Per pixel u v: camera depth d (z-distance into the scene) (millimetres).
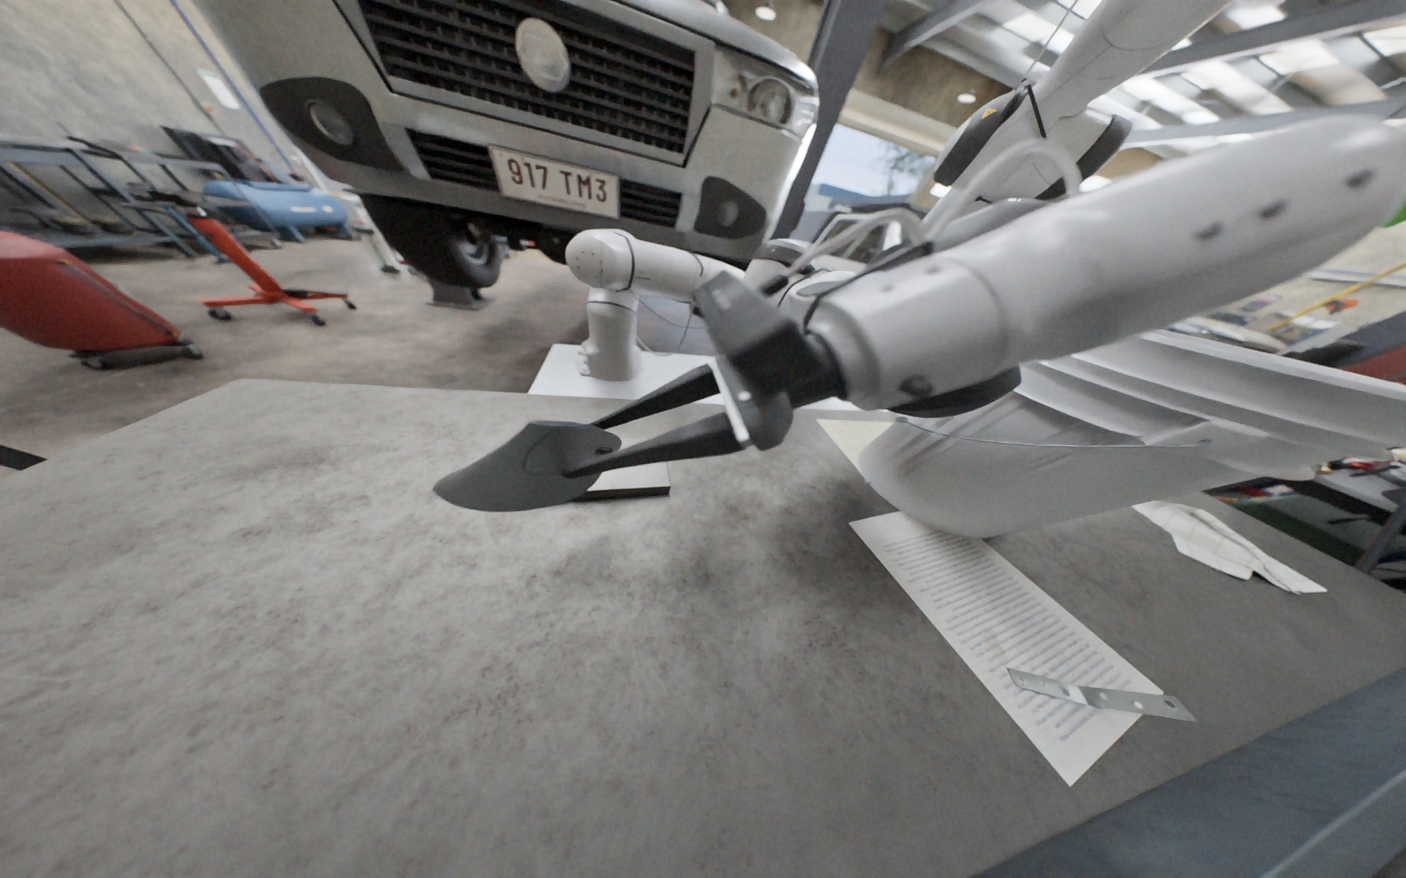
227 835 156
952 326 110
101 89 2531
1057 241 104
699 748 212
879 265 131
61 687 185
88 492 278
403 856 160
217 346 1695
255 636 219
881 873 182
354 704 201
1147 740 264
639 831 179
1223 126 7097
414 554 284
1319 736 270
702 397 208
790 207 2498
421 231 1297
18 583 220
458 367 1956
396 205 1212
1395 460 851
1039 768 235
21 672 187
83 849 147
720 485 430
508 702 214
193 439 343
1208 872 169
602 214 989
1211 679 320
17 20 2182
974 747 239
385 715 199
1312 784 219
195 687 195
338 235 4100
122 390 1322
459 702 210
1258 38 4743
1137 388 235
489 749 195
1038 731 255
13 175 2144
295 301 2032
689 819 186
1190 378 215
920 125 7807
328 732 189
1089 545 464
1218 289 99
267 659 211
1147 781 240
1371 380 261
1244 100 6610
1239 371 199
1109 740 258
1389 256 7016
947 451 369
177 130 2819
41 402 1201
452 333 2346
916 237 122
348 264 3280
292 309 2210
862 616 310
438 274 1519
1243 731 283
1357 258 7328
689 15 719
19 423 1112
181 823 157
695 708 229
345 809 168
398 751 188
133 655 201
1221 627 379
